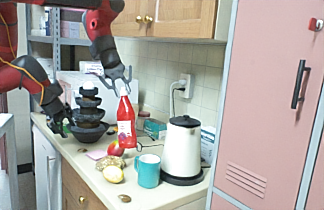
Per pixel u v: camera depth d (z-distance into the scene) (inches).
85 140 48.47
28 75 35.16
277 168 26.87
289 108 25.36
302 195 25.06
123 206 31.15
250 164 29.42
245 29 28.49
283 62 25.45
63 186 51.05
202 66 50.27
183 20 37.26
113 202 31.79
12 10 43.36
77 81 55.76
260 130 28.06
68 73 64.37
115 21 53.44
